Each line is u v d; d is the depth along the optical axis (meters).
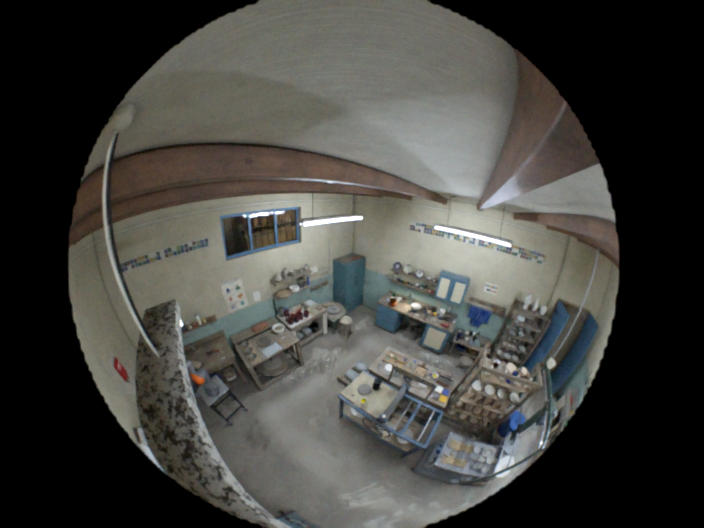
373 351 3.564
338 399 2.447
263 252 2.976
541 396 1.267
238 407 1.852
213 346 2.295
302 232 3.539
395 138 0.424
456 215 2.952
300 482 0.993
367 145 0.522
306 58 0.115
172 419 0.094
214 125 0.246
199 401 1.800
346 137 0.451
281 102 0.226
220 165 0.383
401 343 3.758
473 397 1.512
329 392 2.580
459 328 3.382
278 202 2.917
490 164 0.426
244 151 0.422
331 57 0.117
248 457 1.191
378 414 1.550
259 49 0.079
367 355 3.457
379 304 4.100
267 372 2.694
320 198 3.642
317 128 0.377
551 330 1.506
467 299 3.157
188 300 2.037
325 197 3.739
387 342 3.817
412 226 3.673
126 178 0.168
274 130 0.360
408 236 3.808
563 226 0.580
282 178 0.595
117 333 0.851
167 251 1.657
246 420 1.796
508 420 1.045
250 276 2.879
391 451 1.491
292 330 3.153
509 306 2.488
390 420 1.849
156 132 0.152
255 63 0.104
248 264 2.798
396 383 2.024
